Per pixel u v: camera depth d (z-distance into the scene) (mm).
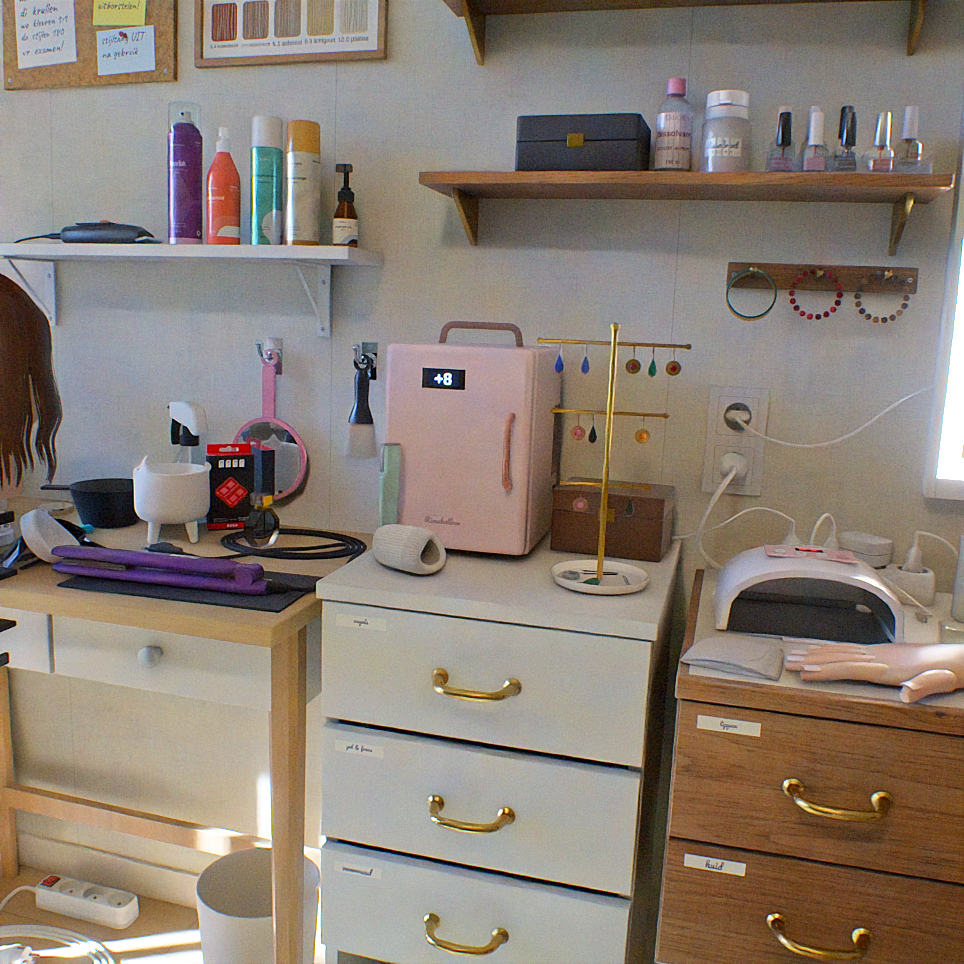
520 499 1155
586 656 997
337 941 1142
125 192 1527
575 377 1372
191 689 1155
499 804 1052
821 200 1227
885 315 1244
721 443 1321
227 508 1464
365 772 1093
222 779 1654
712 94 1161
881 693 899
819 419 1288
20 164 1574
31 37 1516
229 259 1386
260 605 1086
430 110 1369
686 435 1341
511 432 1144
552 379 1272
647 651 978
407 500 1192
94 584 1139
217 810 1668
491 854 1064
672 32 1261
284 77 1422
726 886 952
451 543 1186
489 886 1072
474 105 1350
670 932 976
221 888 1469
